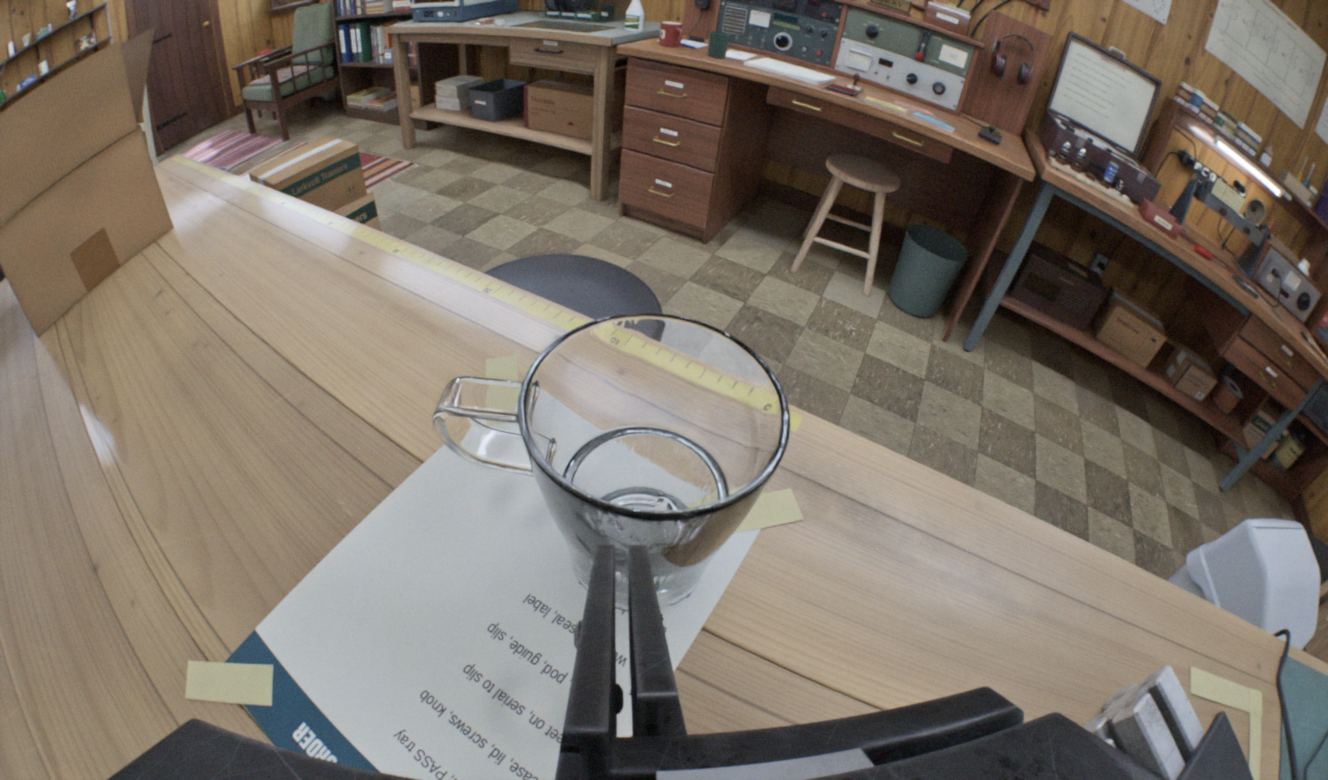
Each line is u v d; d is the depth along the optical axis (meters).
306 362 0.278
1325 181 0.895
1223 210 1.079
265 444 0.234
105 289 0.310
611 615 0.079
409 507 0.223
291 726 0.145
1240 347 1.157
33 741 0.077
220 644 0.159
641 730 0.054
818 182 2.378
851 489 0.258
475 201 2.254
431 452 0.247
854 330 1.849
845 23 1.601
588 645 0.067
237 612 0.171
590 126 2.263
